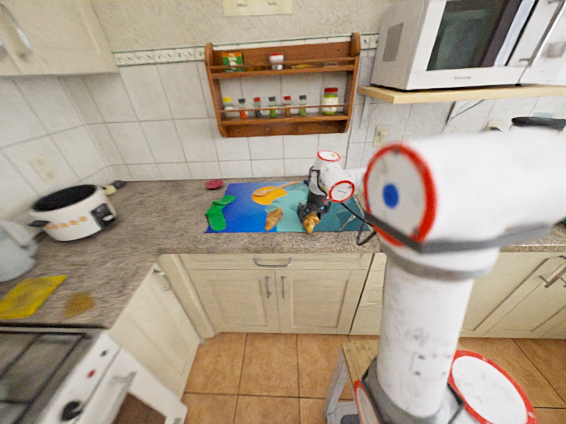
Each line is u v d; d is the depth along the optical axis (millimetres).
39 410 438
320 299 1042
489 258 201
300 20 879
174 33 922
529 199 183
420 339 256
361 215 914
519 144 192
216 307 1129
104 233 910
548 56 608
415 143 200
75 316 596
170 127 1155
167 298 935
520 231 197
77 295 654
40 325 596
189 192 1184
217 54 940
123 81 1035
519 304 992
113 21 907
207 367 1221
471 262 199
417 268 222
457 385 353
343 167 1247
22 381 487
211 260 914
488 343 1247
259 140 1175
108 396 585
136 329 745
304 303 1068
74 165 1090
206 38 927
